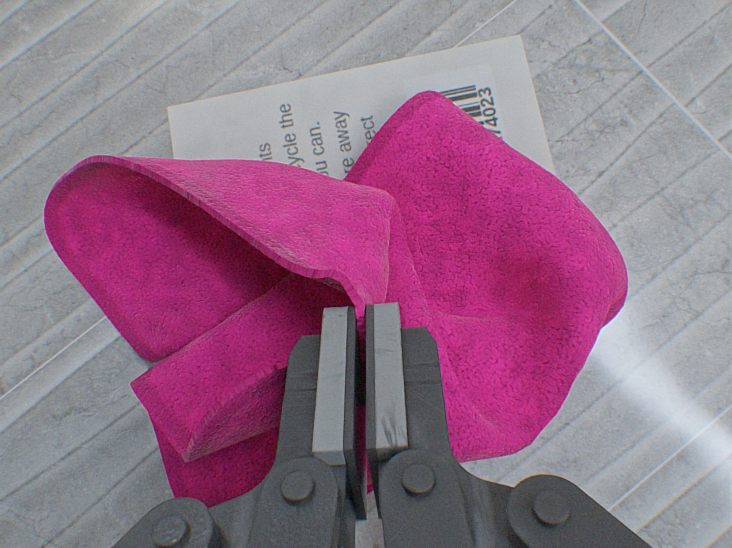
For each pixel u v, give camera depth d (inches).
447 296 6.87
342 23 7.65
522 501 3.38
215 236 7.16
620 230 6.97
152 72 7.71
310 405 4.31
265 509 3.50
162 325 6.84
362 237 5.73
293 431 4.15
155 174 5.75
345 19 7.66
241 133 7.45
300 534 3.36
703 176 7.02
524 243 6.33
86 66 7.79
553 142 7.20
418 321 6.06
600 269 6.02
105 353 7.13
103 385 7.07
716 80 7.20
